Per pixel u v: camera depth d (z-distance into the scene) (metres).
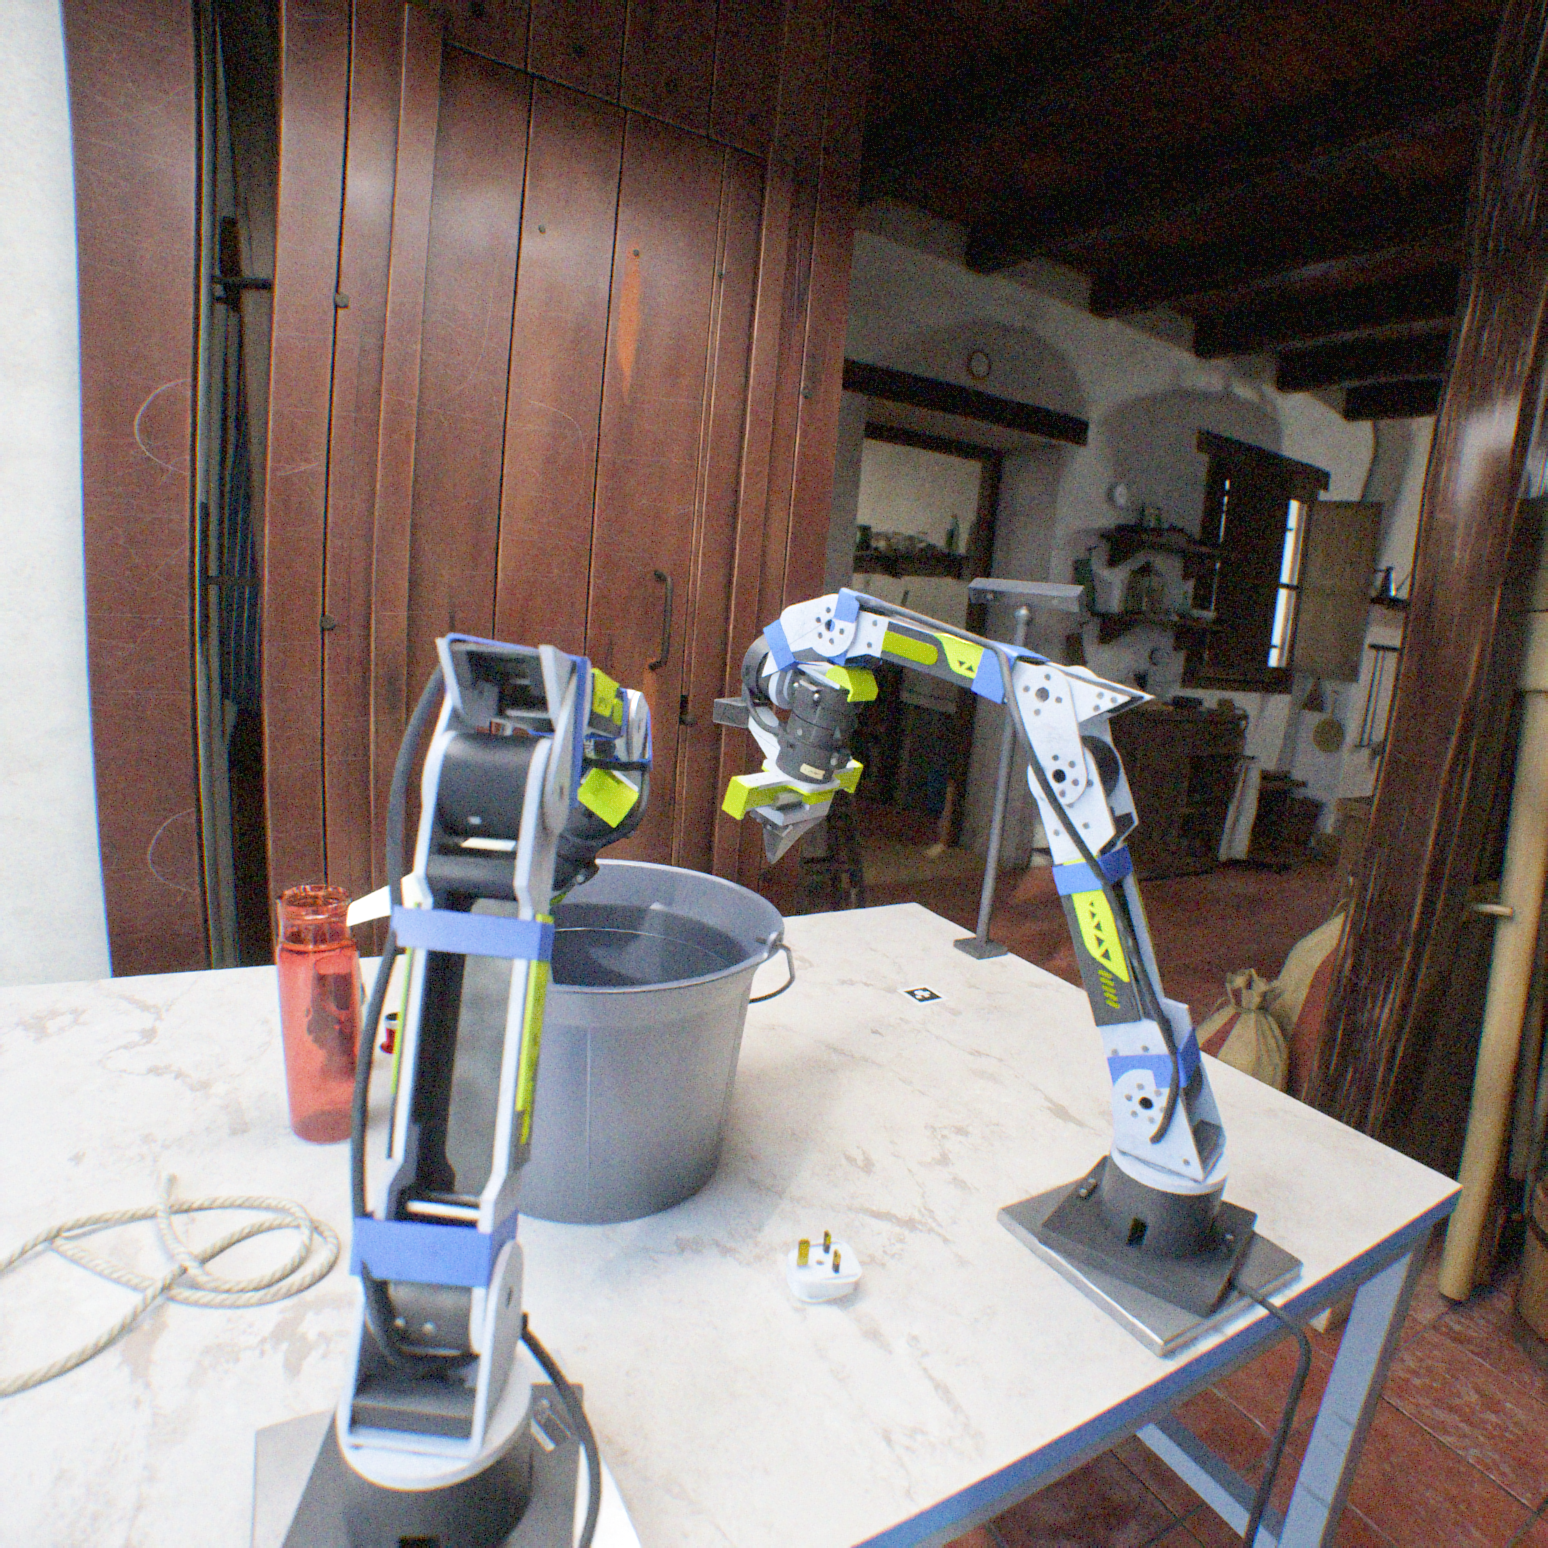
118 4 0.889
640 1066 0.667
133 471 0.987
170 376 0.985
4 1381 0.482
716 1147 0.768
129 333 0.955
